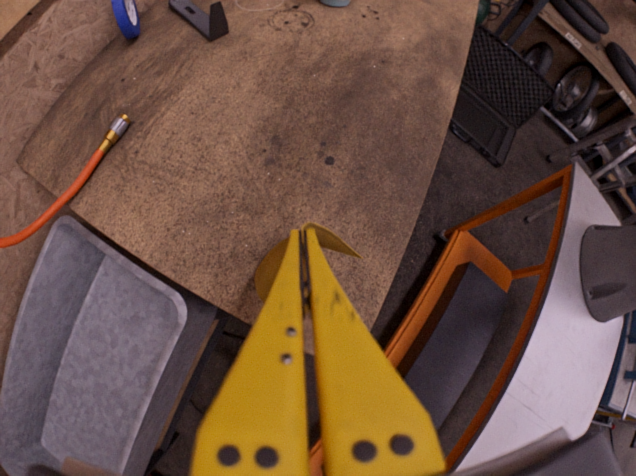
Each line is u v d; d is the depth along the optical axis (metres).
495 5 1.243
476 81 1.469
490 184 1.429
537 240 1.403
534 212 1.349
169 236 0.306
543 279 0.459
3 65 0.180
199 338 0.607
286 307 0.078
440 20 0.466
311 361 1.125
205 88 0.354
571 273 0.441
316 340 0.068
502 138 1.502
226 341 1.100
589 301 0.423
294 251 0.110
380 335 1.181
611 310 0.384
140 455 0.456
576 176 0.505
